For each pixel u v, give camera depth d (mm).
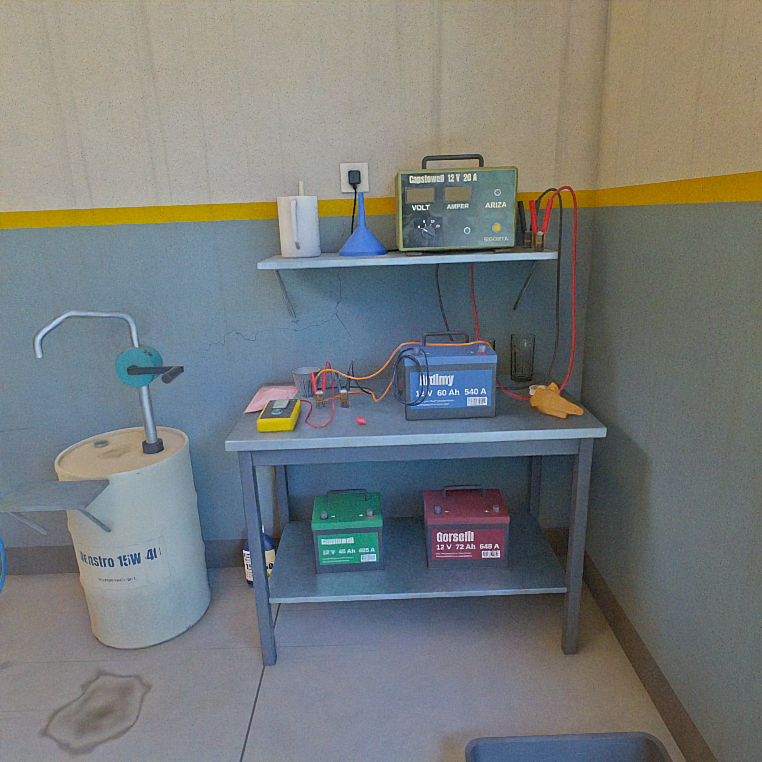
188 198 1702
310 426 1465
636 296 1461
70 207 1706
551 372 1876
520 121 1650
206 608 1847
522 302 1806
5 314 1799
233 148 1663
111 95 1617
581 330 1835
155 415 1905
